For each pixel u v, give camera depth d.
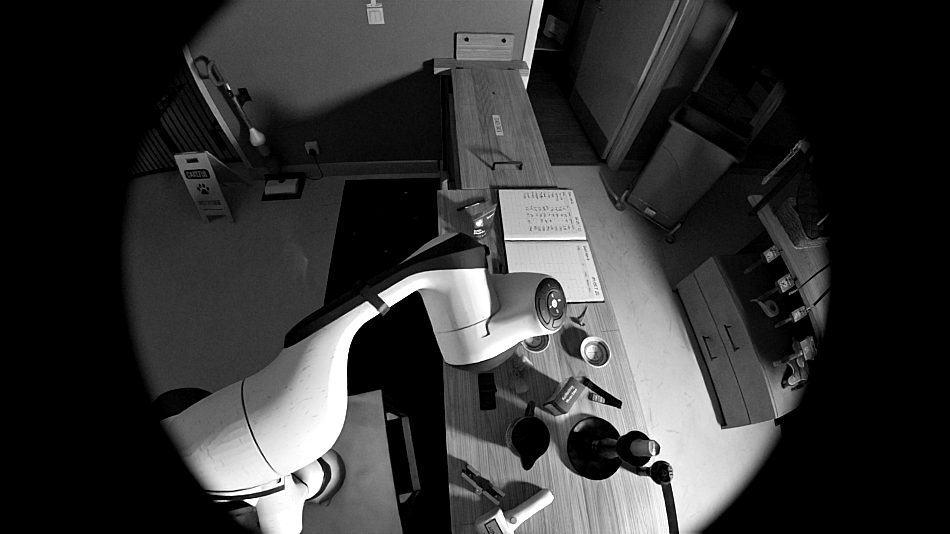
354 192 2.440
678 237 2.412
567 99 3.333
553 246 1.127
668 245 2.362
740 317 1.553
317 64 1.763
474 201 1.234
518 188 1.286
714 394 1.774
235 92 1.817
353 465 0.852
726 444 1.613
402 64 1.835
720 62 4.315
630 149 2.582
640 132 2.429
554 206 1.229
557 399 0.765
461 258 0.367
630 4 2.070
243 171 2.507
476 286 0.376
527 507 0.694
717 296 1.718
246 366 1.703
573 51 3.488
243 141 2.146
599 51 2.588
